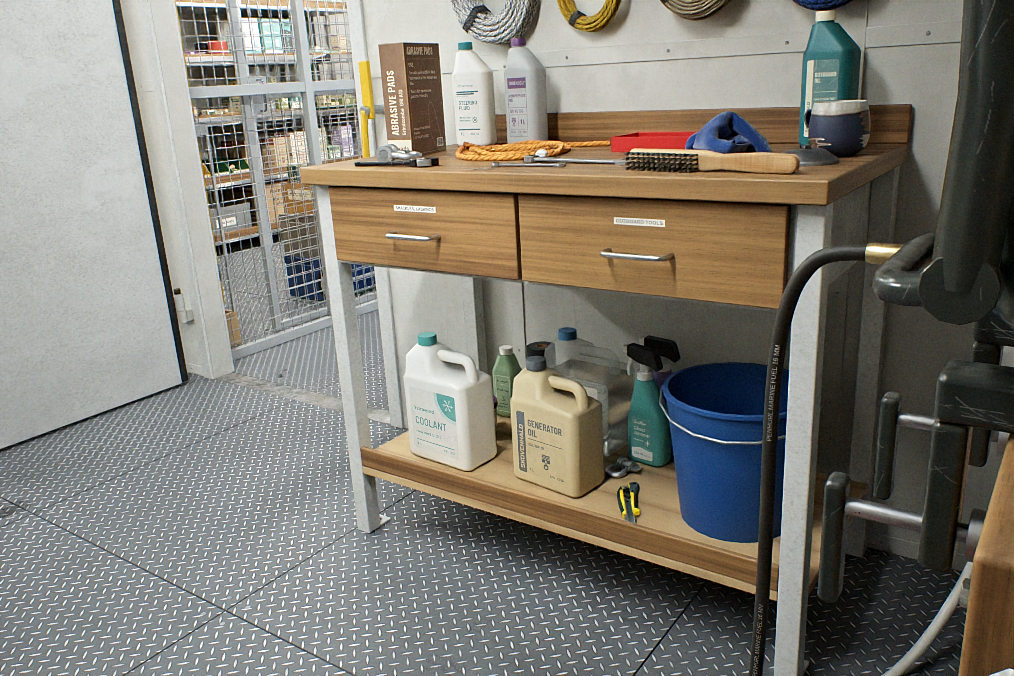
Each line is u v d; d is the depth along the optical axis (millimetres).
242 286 4523
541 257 1445
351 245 1710
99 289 2723
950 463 505
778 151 1512
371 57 2226
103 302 2740
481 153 1687
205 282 3003
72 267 2641
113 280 2758
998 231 430
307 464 2345
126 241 2778
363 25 2204
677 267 1302
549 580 1746
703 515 1537
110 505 2172
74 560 1922
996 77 402
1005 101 404
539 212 1422
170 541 1981
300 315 3691
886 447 700
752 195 1184
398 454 1960
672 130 1776
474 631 1598
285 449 2451
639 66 1800
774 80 1647
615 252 1323
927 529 524
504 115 2010
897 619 1565
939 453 507
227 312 3485
